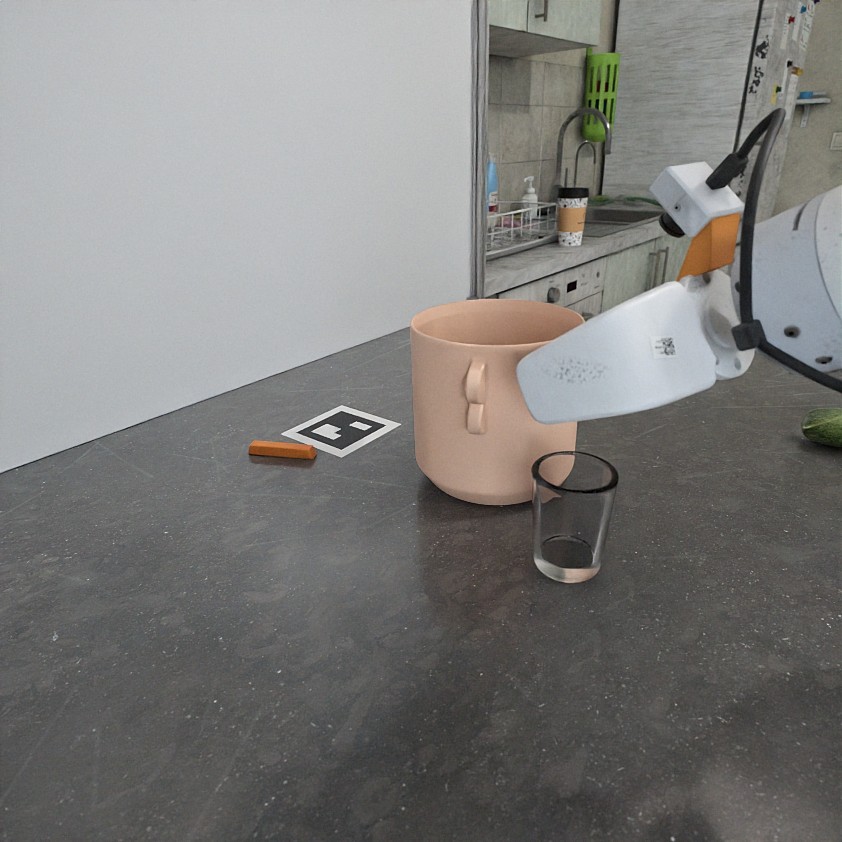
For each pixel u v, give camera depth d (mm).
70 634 402
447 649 379
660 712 333
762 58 2295
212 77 675
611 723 327
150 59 620
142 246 662
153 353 703
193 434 679
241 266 764
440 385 479
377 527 502
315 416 714
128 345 678
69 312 622
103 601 430
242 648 385
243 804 294
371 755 315
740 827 276
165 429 694
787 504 513
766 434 633
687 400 720
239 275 765
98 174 610
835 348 256
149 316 688
